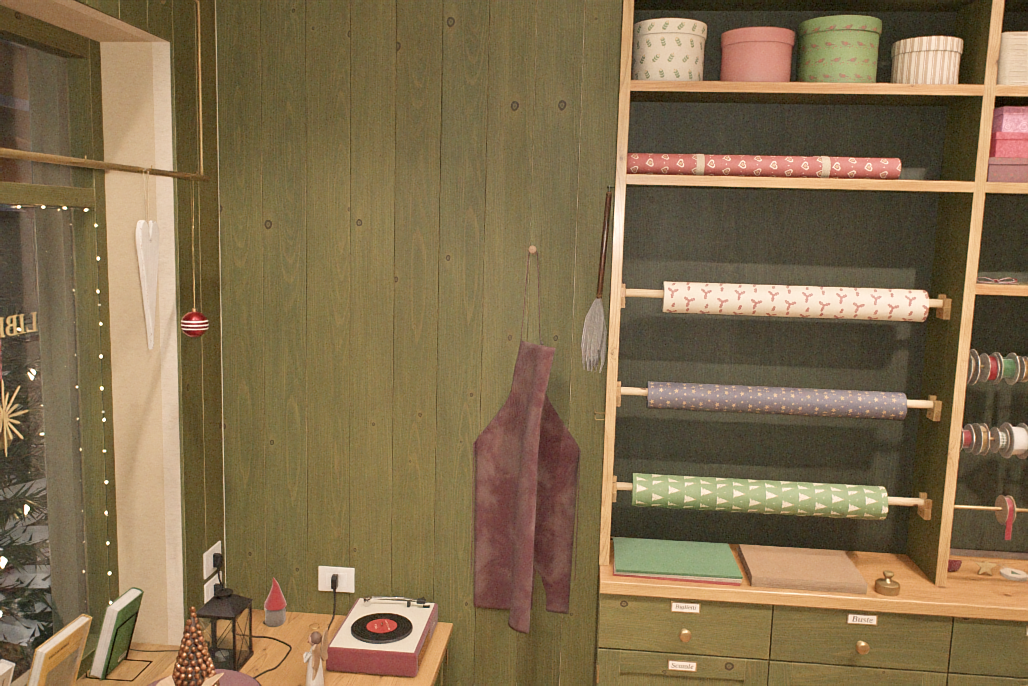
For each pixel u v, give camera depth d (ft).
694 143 8.188
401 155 8.510
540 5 8.200
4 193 6.565
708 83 7.379
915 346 8.242
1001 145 7.345
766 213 8.210
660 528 8.711
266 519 9.152
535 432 8.229
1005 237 8.036
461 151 8.451
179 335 8.046
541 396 8.209
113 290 8.044
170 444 8.192
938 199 8.048
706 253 8.312
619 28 8.160
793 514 8.055
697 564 7.897
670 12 8.054
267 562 9.215
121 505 8.322
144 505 8.300
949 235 7.776
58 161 5.544
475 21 8.277
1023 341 8.142
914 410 8.321
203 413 8.596
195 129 8.178
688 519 8.671
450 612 9.092
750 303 7.788
